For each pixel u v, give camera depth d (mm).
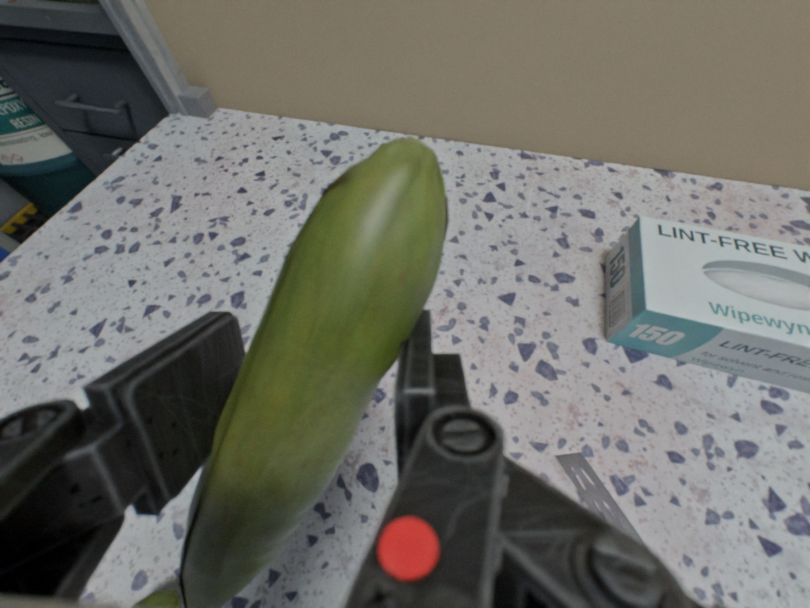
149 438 65
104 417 61
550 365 330
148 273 406
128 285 398
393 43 437
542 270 391
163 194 482
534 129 478
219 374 86
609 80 405
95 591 249
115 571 255
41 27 593
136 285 397
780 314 275
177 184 492
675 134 434
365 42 445
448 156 507
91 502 58
